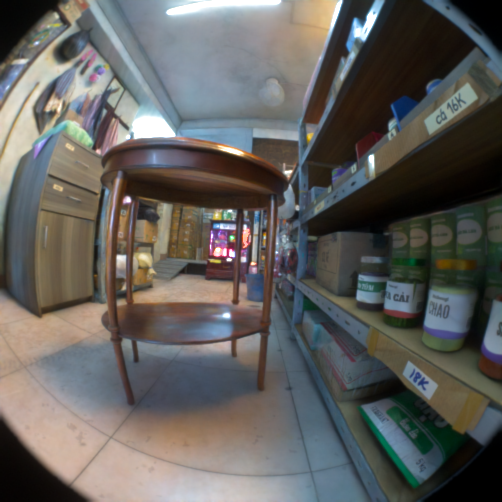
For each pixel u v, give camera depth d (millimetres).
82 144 784
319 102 779
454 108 89
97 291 1072
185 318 525
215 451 237
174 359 635
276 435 303
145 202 1641
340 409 296
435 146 193
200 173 397
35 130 647
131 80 1595
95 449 110
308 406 414
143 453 171
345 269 525
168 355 655
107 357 505
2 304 344
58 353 371
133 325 404
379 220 841
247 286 1755
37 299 520
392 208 600
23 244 535
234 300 732
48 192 601
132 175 507
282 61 1745
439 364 116
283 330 1053
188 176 542
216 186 636
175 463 174
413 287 243
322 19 950
